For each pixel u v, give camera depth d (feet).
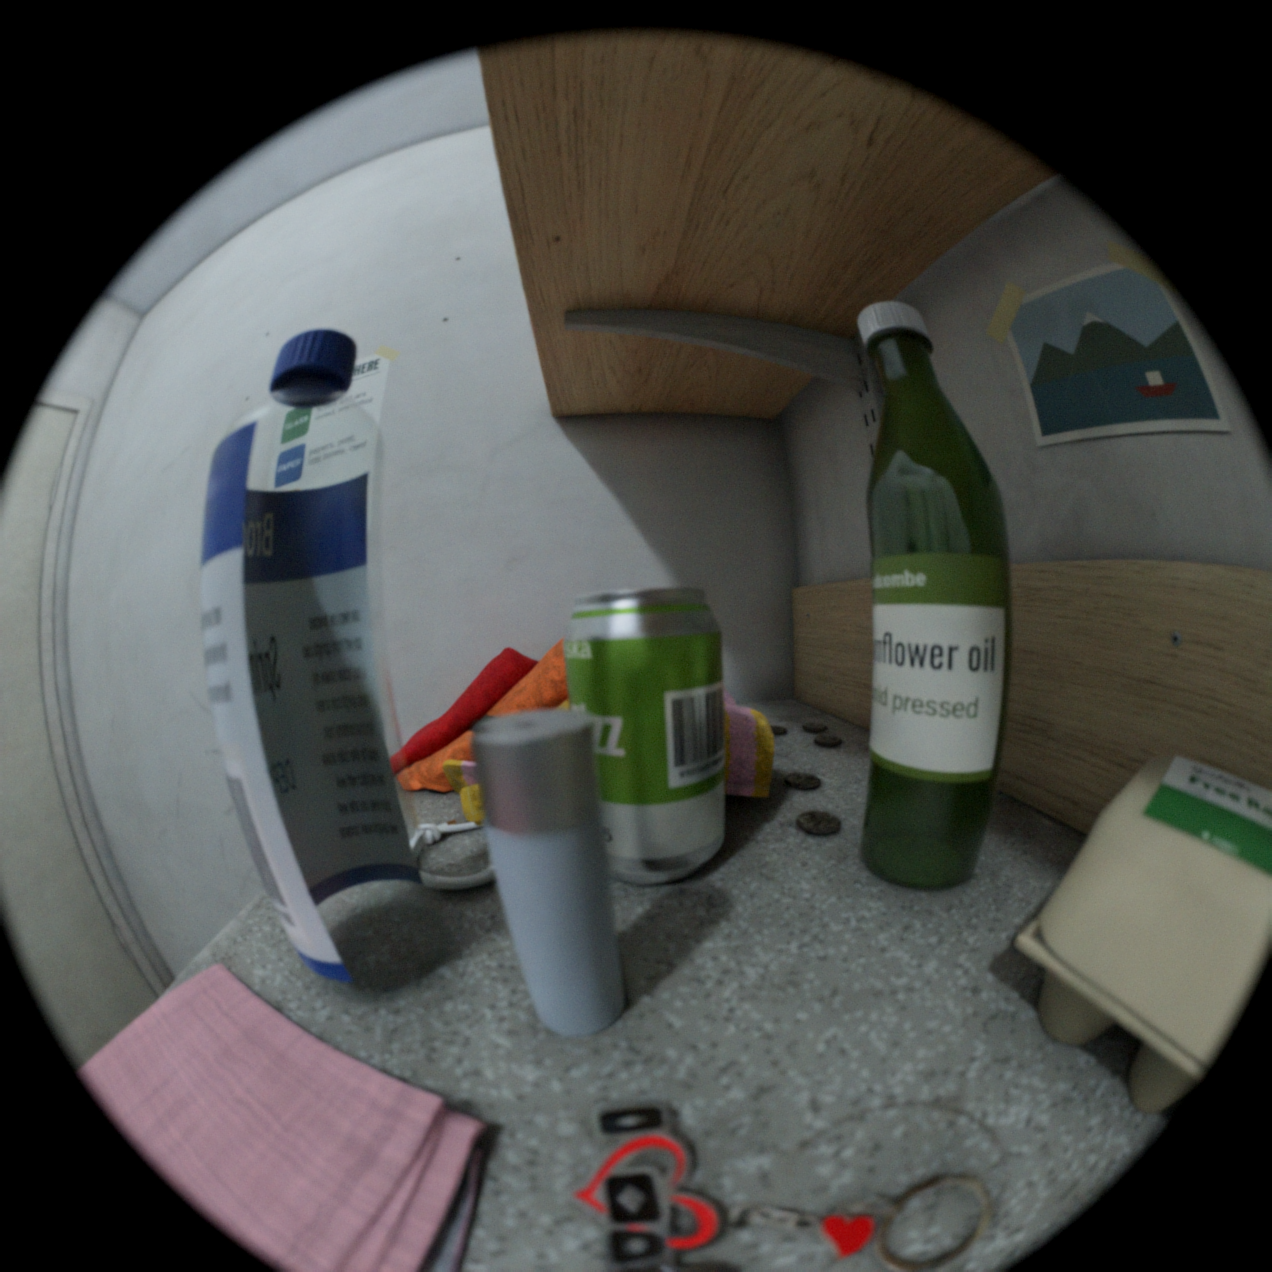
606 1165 0.170
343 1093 0.175
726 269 0.628
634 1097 0.242
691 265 0.621
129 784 1.462
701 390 1.299
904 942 0.374
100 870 1.255
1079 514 0.414
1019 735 0.618
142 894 1.613
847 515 1.240
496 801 0.267
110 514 1.044
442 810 0.838
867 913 0.441
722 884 0.554
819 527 1.443
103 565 1.119
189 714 1.483
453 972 0.387
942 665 0.401
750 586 1.676
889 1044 0.248
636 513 1.581
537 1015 0.336
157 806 1.531
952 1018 0.248
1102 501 0.350
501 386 1.412
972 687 0.385
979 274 0.341
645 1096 0.243
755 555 1.654
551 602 1.616
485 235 1.164
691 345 0.996
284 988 0.293
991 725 0.389
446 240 1.137
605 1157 0.177
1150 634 0.291
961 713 0.396
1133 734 0.338
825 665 1.463
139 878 1.586
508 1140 0.190
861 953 0.377
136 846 1.542
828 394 1.148
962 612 0.376
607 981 0.316
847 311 0.722
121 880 1.549
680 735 0.504
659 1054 0.288
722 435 1.544
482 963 0.407
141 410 0.892
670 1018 0.332
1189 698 0.217
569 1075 0.265
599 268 0.625
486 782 0.267
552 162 0.266
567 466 1.517
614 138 0.215
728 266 0.615
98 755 1.357
